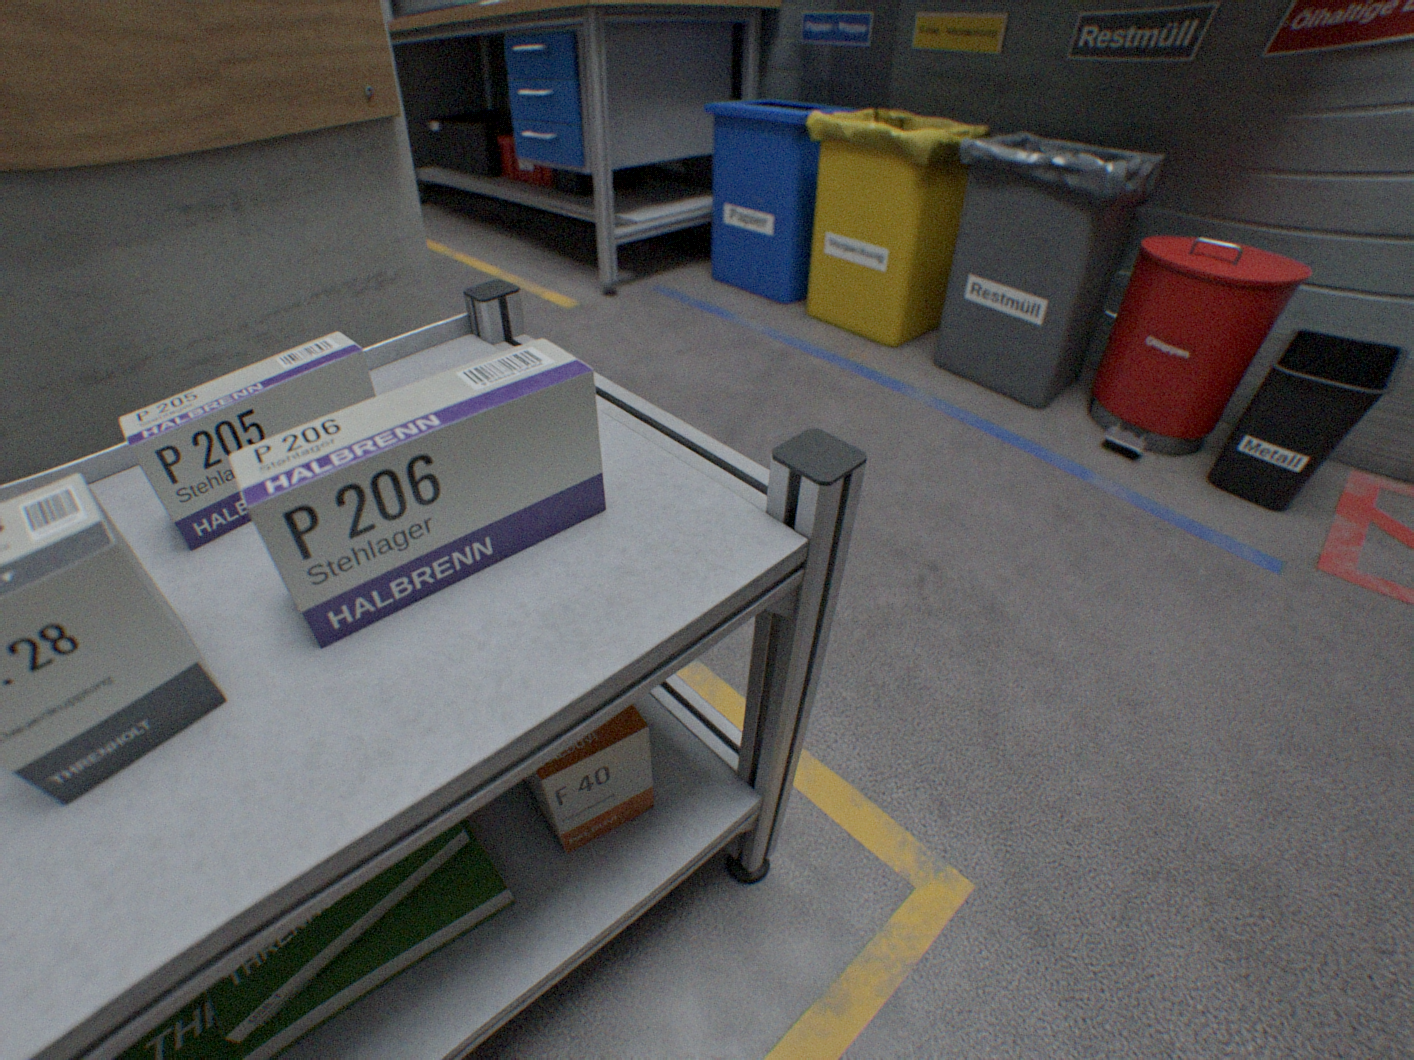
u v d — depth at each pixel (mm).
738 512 380
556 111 1814
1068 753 795
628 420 468
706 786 563
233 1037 361
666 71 1844
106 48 455
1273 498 1160
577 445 346
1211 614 968
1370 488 1226
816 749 827
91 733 233
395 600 319
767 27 1910
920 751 816
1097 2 1280
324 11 529
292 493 257
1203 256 1136
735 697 894
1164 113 1278
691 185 2502
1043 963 603
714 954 633
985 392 1549
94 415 574
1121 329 1311
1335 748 775
